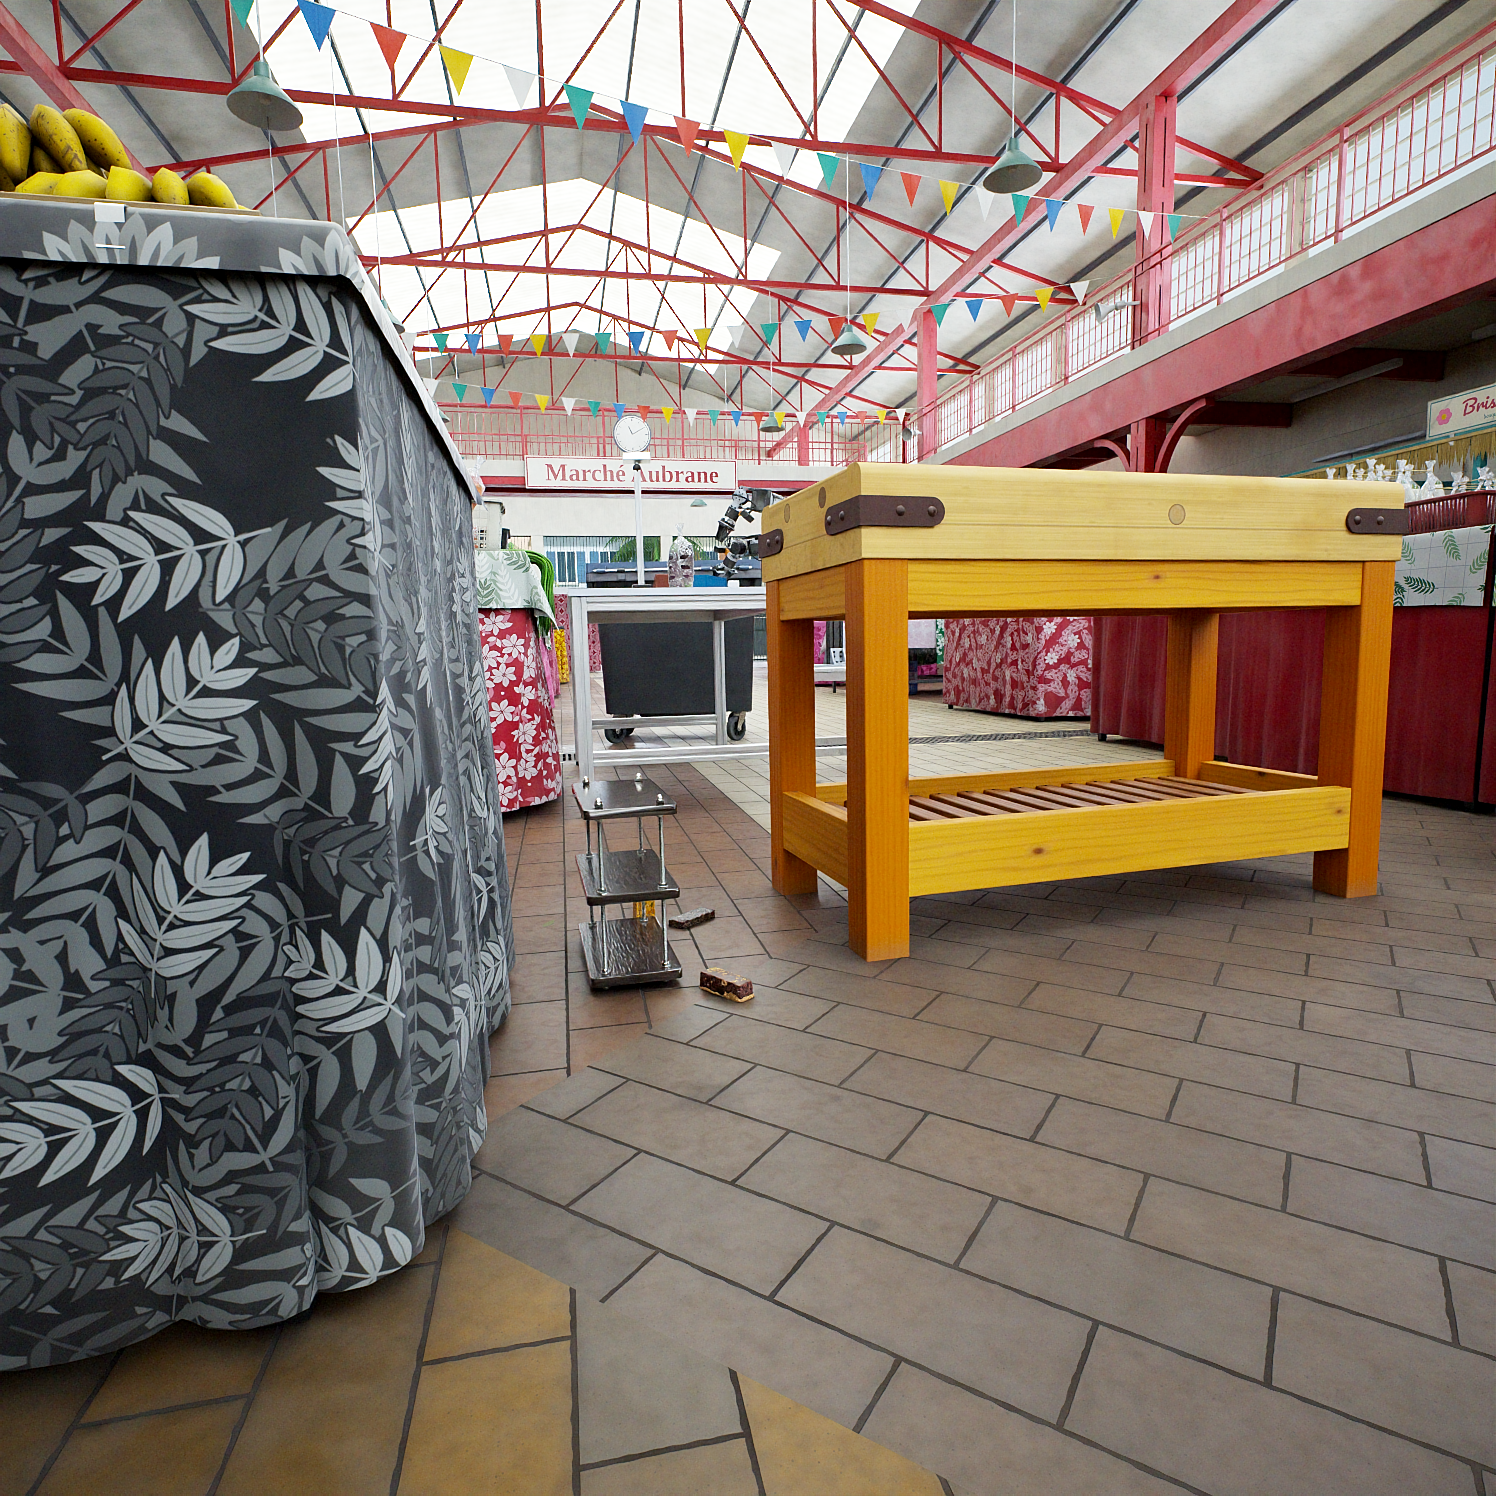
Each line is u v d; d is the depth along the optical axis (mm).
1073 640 6153
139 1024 701
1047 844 1705
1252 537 1760
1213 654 2339
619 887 1516
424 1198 858
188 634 666
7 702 642
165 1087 709
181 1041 698
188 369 651
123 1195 693
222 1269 718
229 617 675
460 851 1080
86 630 663
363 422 719
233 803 687
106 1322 693
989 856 1671
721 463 18161
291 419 671
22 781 648
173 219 637
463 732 1255
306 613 690
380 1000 758
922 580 1576
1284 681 3473
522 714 2990
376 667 714
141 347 642
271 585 687
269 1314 727
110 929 683
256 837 697
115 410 644
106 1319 693
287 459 675
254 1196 718
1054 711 6157
